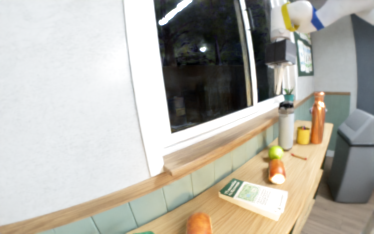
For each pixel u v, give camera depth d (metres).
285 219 0.324
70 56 0.281
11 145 0.221
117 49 0.338
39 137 0.257
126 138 0.372
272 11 0.433
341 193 0.888
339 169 0.961
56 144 0.279
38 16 0.225
